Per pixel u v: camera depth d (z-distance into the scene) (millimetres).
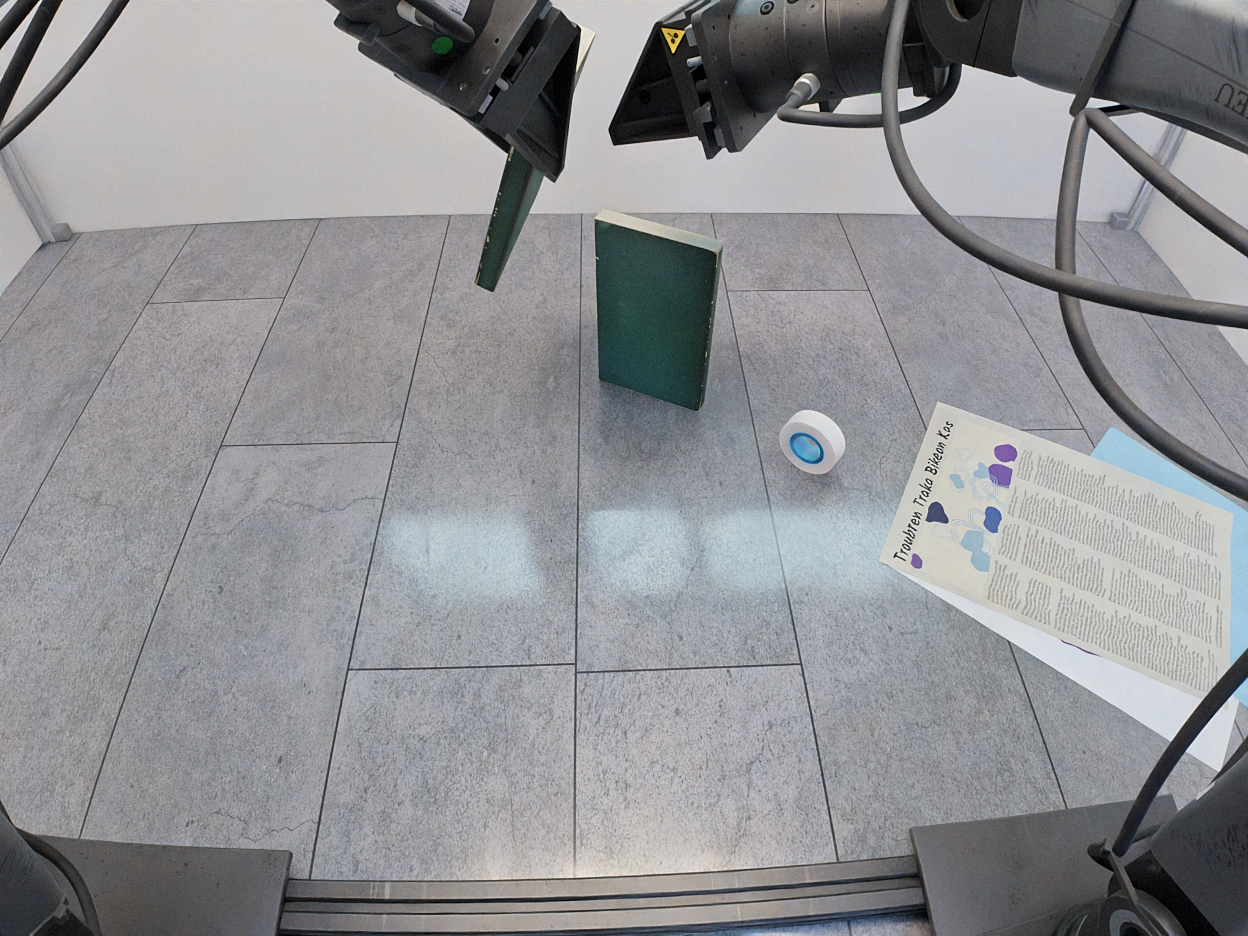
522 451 680
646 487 656
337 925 399
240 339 773
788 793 487
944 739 513
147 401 709
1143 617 578
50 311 802
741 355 776
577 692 530
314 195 906
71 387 720
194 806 464
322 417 701
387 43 333
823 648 558
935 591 593
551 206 940
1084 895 411
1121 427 724
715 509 642
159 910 390
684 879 424
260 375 737
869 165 918
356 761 492
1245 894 249
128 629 547
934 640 565
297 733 502
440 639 554
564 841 464
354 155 871
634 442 691
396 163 883
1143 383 769
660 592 586
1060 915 395
